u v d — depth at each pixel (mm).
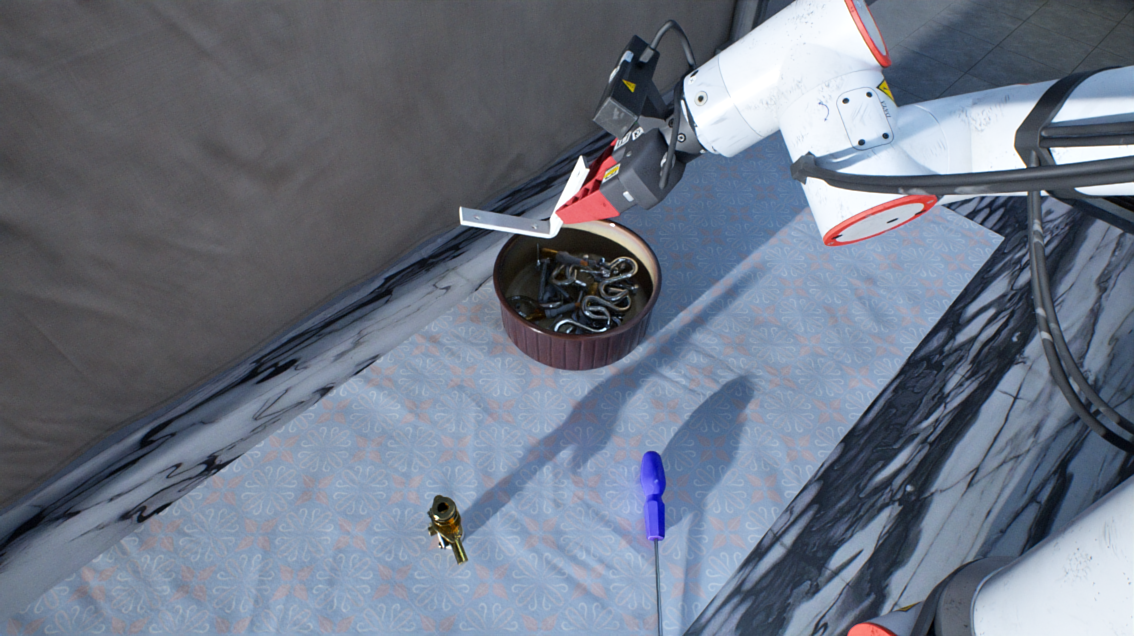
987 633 361
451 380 778
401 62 720
